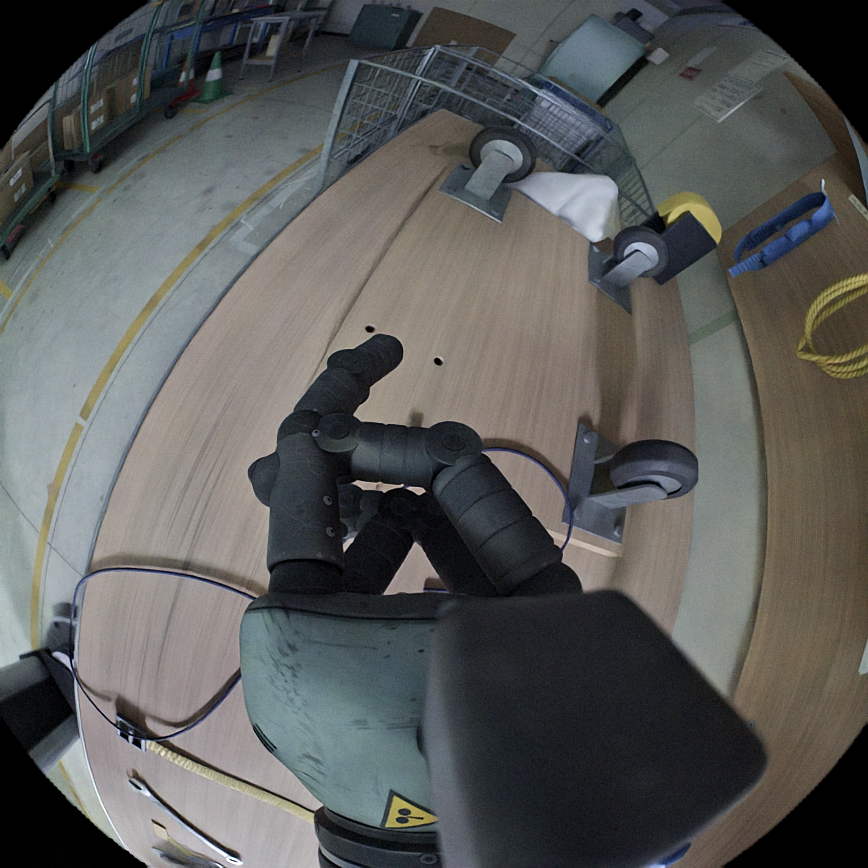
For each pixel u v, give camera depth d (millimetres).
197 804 100
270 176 1202
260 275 250
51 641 407
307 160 1302
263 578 198
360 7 1684
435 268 293
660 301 495
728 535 319
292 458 93
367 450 101
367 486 241
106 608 141
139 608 155
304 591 69
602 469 300
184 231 992
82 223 766
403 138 373
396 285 273
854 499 144
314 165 1308
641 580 316
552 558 83
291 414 105
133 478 177
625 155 846
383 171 336
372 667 55
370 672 54
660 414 397
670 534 351
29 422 588
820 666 99
